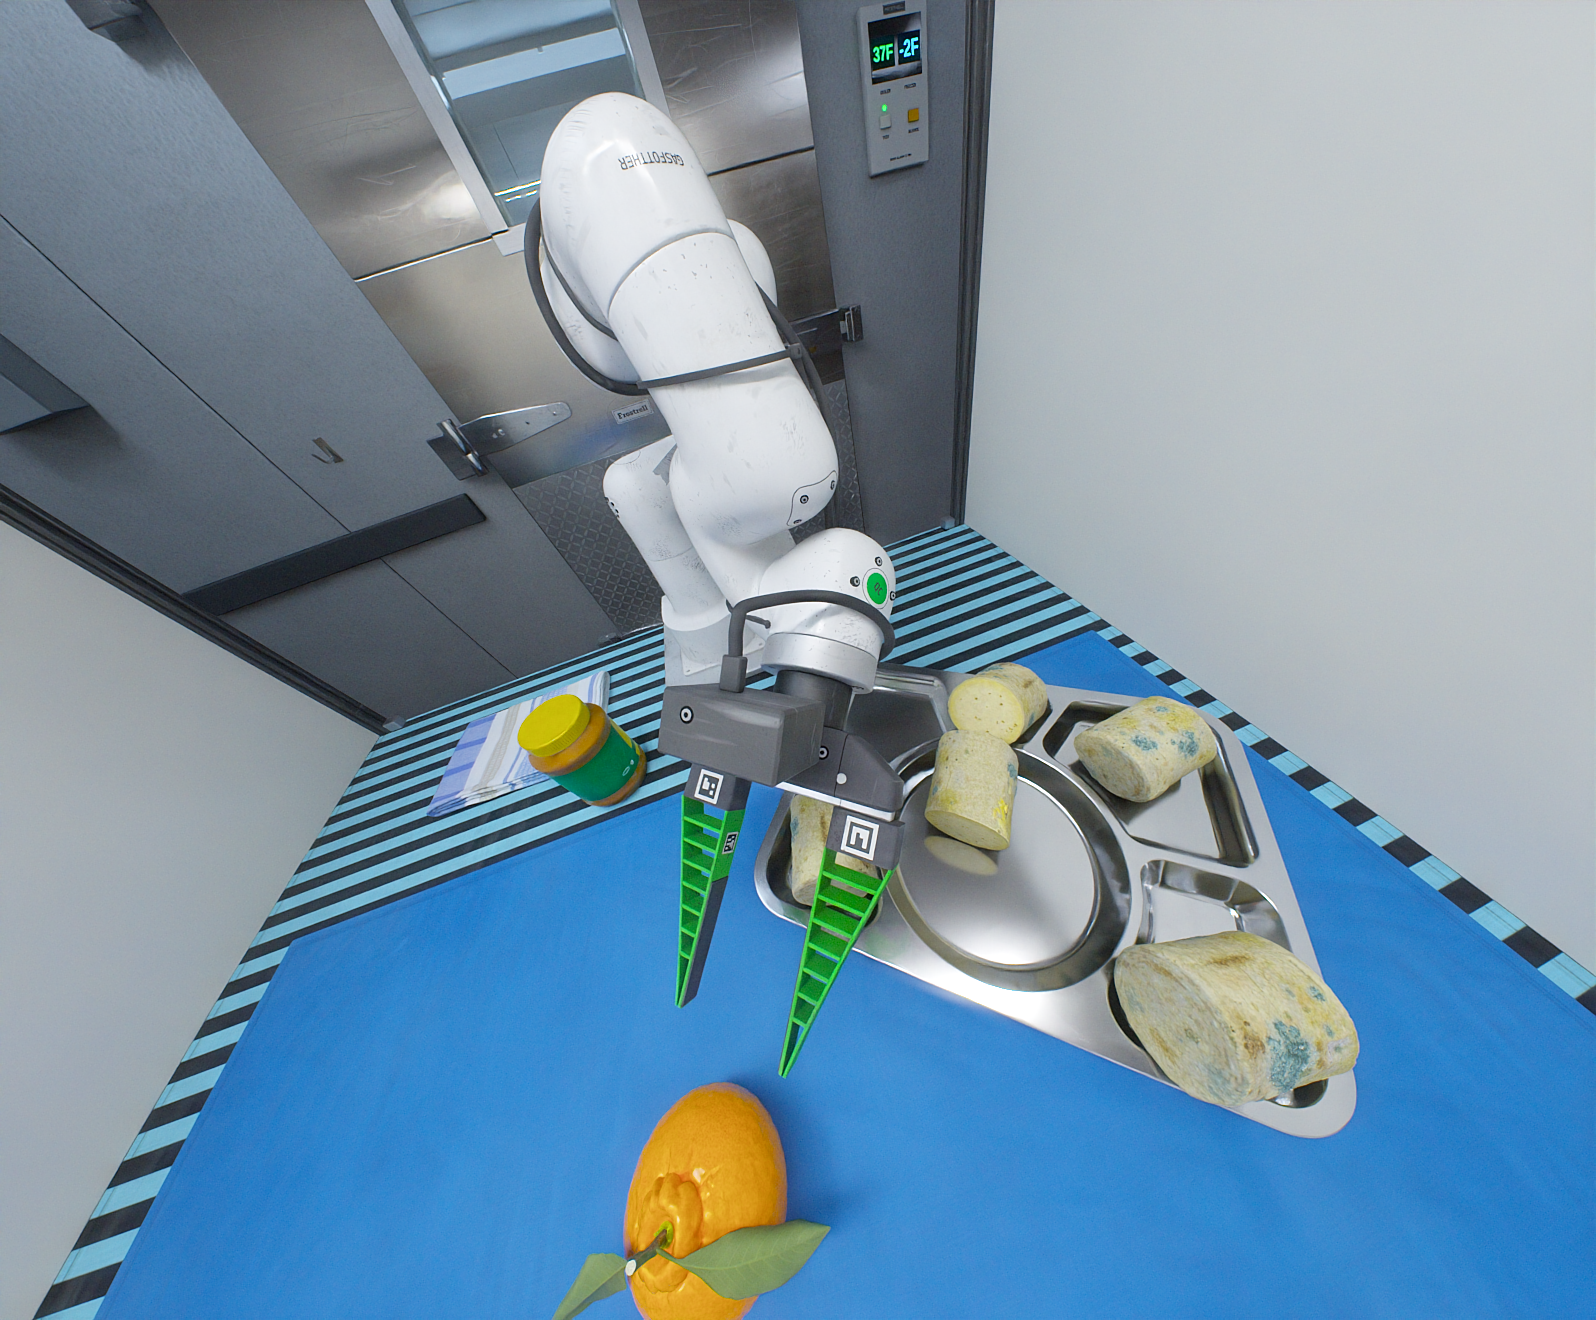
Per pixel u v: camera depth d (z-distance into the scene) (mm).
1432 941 245
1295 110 215
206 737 454
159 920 375
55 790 345
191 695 454
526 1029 321
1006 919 305
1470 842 253
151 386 771
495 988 348
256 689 515
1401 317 209
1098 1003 246
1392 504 238
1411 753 268
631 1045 300
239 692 497
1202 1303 180
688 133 752
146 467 840
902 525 1557
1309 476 270
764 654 250
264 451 886
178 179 636
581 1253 233
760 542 288
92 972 330
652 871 393
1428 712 253
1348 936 256
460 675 1399
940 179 936
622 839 424
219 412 825
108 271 669
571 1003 328
